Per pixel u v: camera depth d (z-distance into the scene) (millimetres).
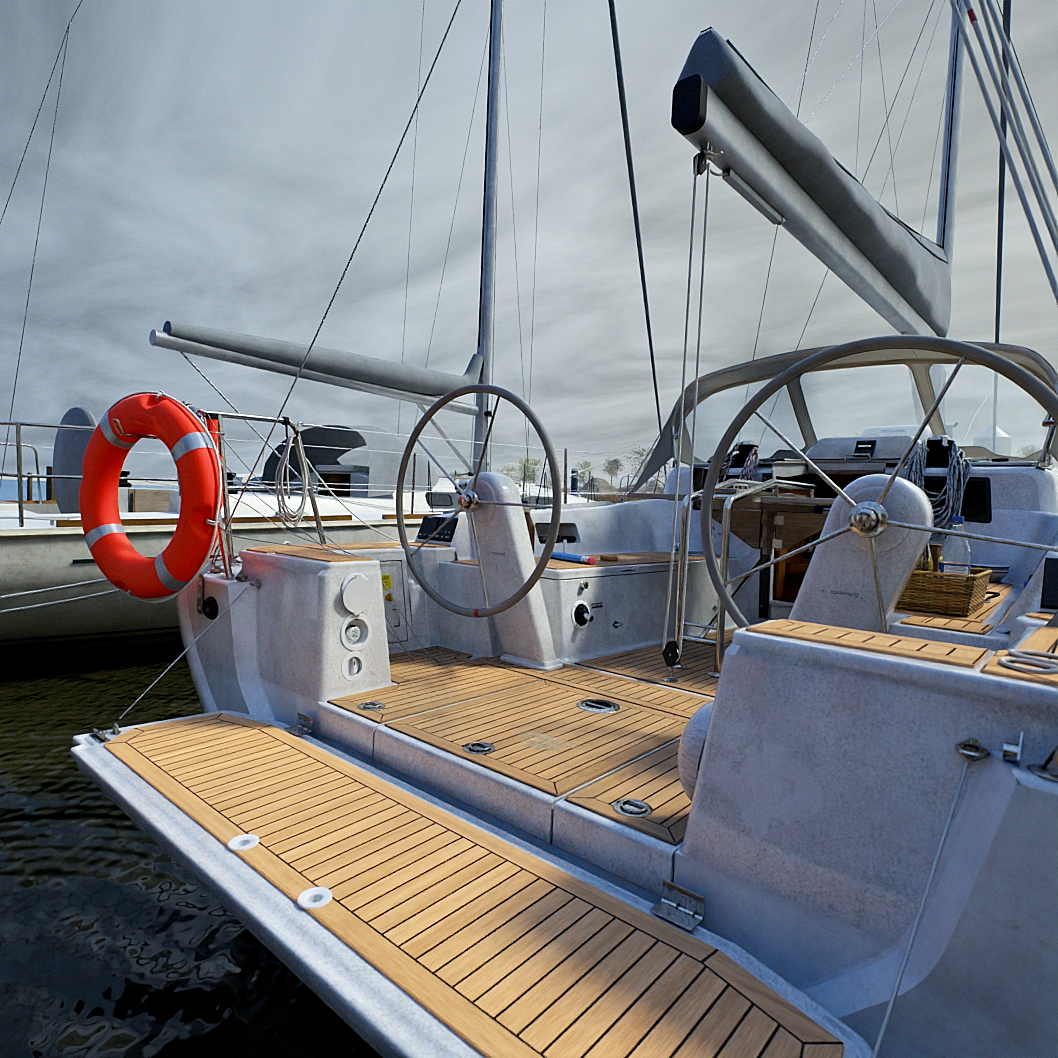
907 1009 966
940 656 1074
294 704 2190
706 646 3153
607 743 1823
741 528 3217
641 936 1157
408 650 2830
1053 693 916
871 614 1790
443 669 2533
